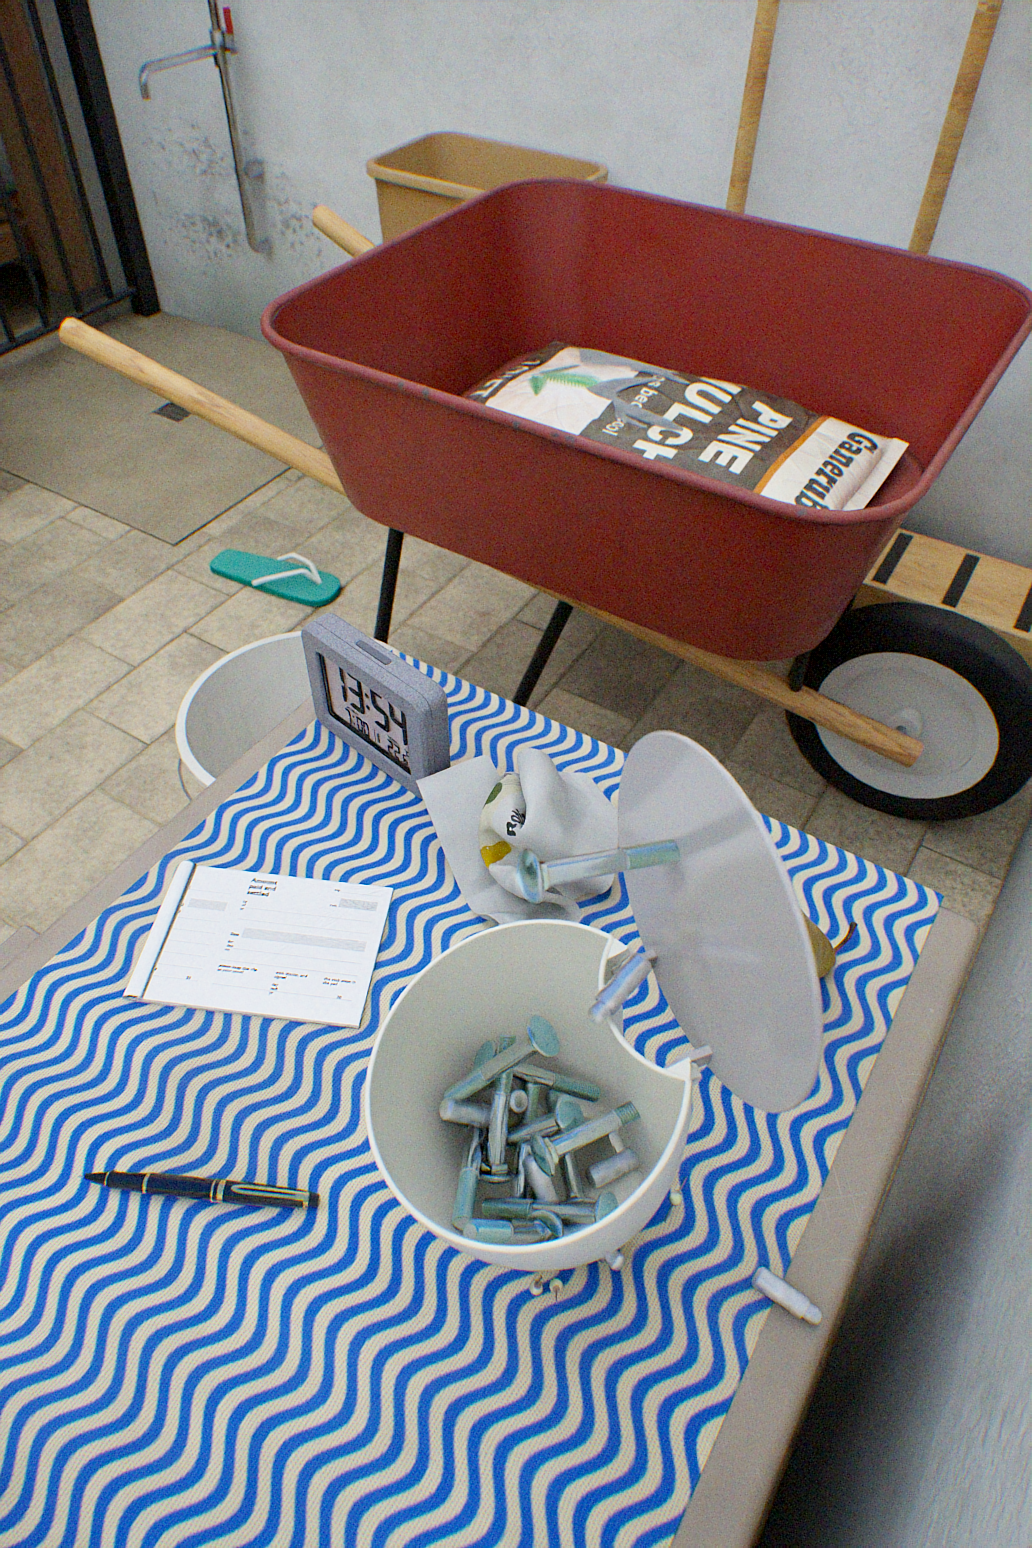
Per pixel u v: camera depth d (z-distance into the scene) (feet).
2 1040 1.990
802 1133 1.883
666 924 1.483
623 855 1.338
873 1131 1.890
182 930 2.155
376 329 4.279
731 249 4.585
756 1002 1.257
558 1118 1.630
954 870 4.556
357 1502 1.489
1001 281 4.067
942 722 4.316
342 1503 1.488
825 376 4.637
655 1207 1.449
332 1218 1.768
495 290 4.882
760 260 4.543
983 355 4.158
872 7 4.581
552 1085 1.786
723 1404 1.582
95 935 2.160
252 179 7.117
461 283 4.658
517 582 5.975
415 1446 1.538
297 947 2.130
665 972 1.539
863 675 4.383
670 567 3.374
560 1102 1.650
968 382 4.232
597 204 4.804
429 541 4.038
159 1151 1.845
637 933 2.182
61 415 7.240
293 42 6.271
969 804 4.413
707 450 4.085
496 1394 1.588
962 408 4.234
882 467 4.334
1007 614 5.431
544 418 4.304
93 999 2.056
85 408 7.313
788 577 3.157
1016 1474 1.345
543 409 4.347
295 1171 1.823
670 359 4.983
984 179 4.767
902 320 4.357
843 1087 1.946
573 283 5.041
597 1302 1.681
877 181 5.018
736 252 4.580
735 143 5.264
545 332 5.165
